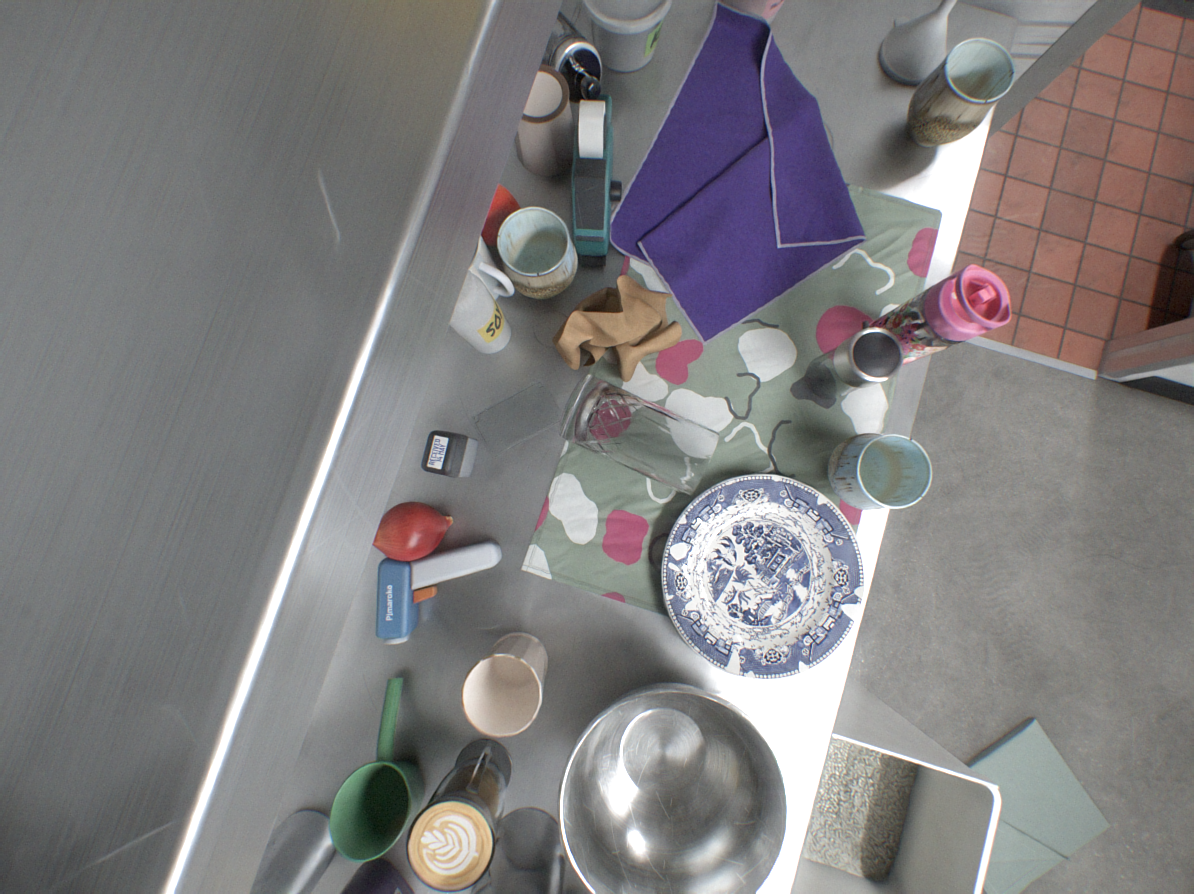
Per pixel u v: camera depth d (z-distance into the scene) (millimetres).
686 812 543
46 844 82
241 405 89
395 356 100
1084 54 1607
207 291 91
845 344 499
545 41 125
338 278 91
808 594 567
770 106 625
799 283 605
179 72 95
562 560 577
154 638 85
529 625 571
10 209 92
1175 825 1401
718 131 624
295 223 92
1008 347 1520
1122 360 1443
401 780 548
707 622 554
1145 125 1586
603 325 509
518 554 579
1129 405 1506
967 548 1468
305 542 89
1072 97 1594
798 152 619
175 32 95
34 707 84
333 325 90
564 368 598
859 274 608
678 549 557
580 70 547
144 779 83
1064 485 1485
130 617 86
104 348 90
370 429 99
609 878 479
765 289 605
